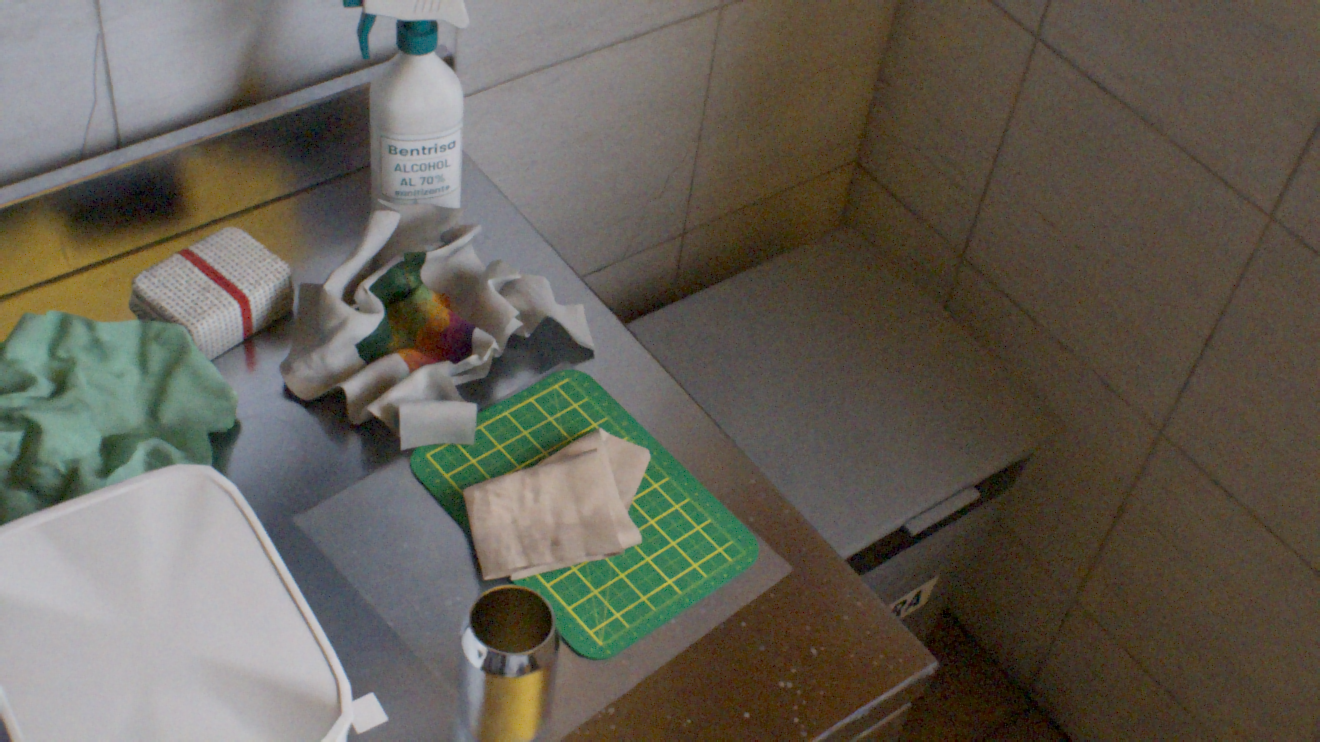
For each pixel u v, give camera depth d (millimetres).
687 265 2076
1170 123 1714
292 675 1051
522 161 1748
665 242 2013
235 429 1307
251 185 1455
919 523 1729
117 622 1061
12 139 1341
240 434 1304
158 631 1061
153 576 1088
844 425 1799
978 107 1934
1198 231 1739
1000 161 1939
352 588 1222
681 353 1841
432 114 1352
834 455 1769
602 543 1246
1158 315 1831
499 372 1381
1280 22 1561
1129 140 1767
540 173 1780
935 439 1802
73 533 1102
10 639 1044
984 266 2033
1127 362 1898
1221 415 1812
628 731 1170
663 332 1859
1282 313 1692
